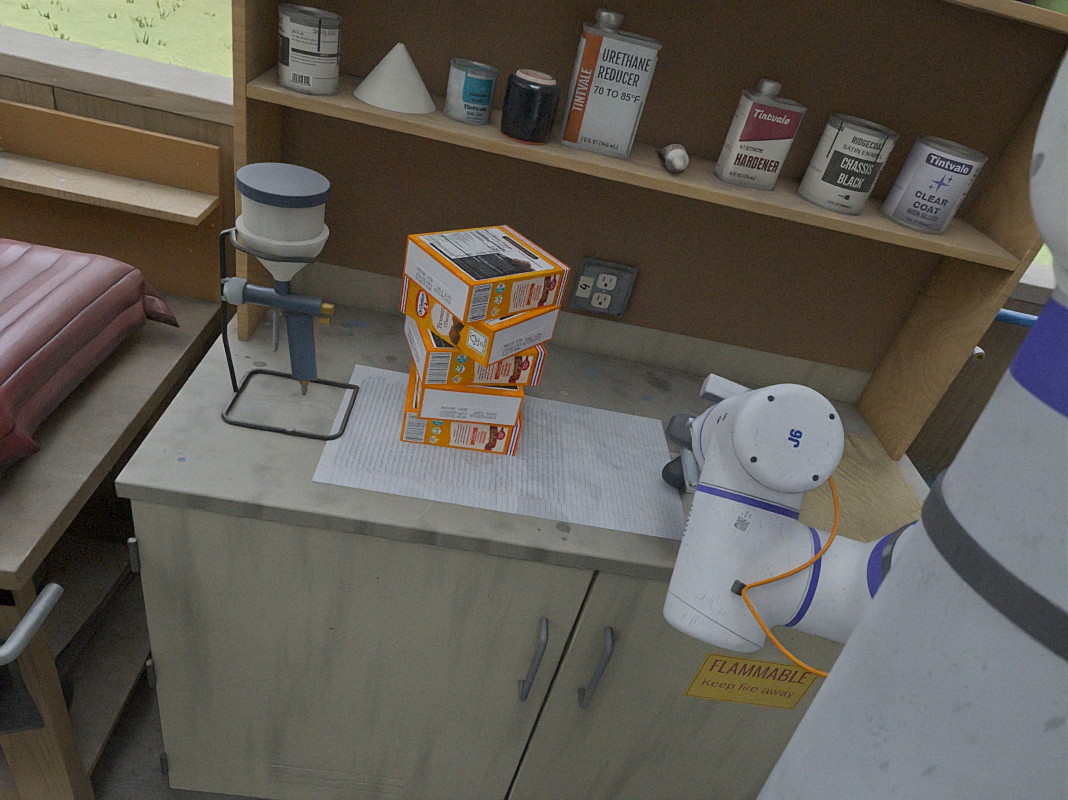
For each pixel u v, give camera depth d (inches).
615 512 42.24
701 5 43.08
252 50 38.77
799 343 56.65
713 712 48.28
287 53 38.49
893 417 54.63
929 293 53.05
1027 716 8.56
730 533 26.07
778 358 57.54
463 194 49.68
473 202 50.01
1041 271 59.02
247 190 34.29
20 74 46.54
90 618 56.72
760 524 25.92
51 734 43.34
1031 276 57.09
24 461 38.07
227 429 40.65
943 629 9.47
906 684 9.92
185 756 51.26
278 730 49.37
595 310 53.96
